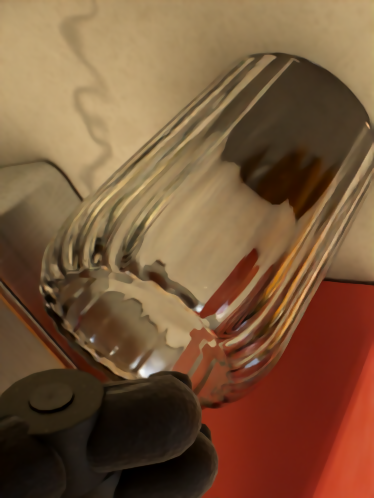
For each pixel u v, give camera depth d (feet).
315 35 0.581
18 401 0.296
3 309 0.756
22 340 0.801
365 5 0.546
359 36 0.569
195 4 0.597
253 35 0.601
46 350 0.801
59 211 0.821
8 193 0.763
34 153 0.825
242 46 0.613
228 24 0.601
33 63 0.713
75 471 0.303
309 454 0.605
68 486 0.306
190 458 0.365
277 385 0.683
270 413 0.653
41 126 0.784
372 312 0.750
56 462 0.285
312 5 0.561
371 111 0.621
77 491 0.311
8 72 0.735
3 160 0.856
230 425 0.650
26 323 0.769
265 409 0.659
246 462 0.610
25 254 0.774
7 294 0.744
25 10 0.664
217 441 0.636
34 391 0.301
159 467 0.358
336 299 0.780
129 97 0.705
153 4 0.611
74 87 0.720
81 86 0.716
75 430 0.289
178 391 0.325
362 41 0.571
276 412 0.653
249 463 0.609
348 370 0.683
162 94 0.687
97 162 0.799
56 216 0.817
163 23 0.623
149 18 0.624
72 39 0.672
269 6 0.575
